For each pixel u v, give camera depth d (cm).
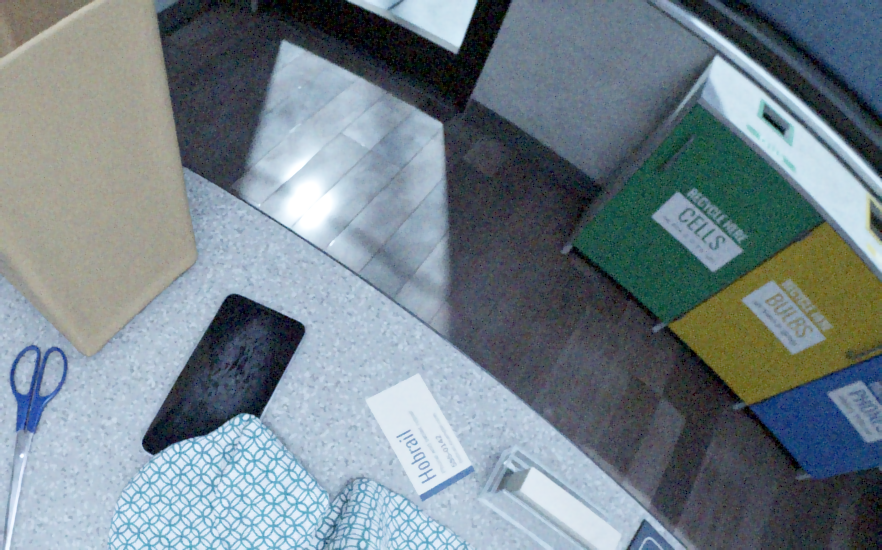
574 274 146.1
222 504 34.0
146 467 36.5
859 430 98.0
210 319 40.5
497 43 126.7
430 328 40.6
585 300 144.0
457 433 38.6
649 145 105.2
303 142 155.7
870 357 84.2
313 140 156.0
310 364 39.7
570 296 144.2
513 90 137.5
